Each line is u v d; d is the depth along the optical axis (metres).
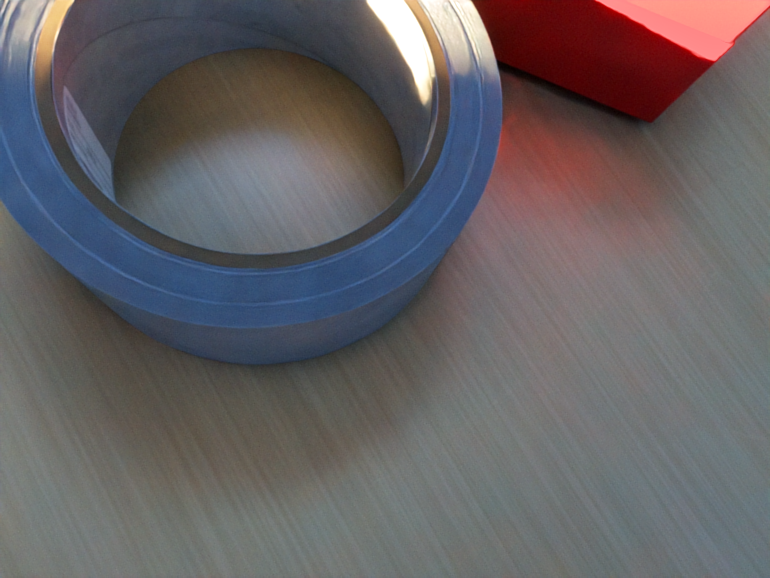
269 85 0.189
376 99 0.190
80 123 0.147
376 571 0.157
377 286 0.130
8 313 0.160
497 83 0.148
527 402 0.175
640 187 0.200
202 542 0.153
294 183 0.182
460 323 0.178
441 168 0.140
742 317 0.193
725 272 0.196
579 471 0.172
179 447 0.158
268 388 0.165
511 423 0.173
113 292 0.121
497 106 0.146
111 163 0.172
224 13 0.175
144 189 0.174
